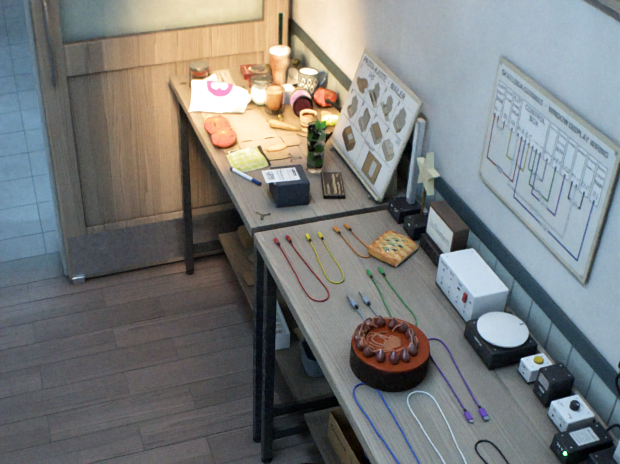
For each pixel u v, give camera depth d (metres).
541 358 2.012
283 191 2.570
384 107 2.614
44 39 3.160
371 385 2.003
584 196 1.841
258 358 2.885
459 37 2.246
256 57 3.503
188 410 3.269
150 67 3.381
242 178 2.739
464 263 2.226
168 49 3.347
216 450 3.115
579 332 1.965
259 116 3.076
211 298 3.798
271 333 2.690
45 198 4.442
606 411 1.921
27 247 4.096
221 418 3.238
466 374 2.045
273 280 2.561
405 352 1.973
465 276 2.182
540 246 2.068
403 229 2.522
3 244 4.116
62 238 3.789
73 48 3.218
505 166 2.131
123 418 3.233
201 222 3.906
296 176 2.594
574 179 1.865
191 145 3.660
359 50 2.903
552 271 2.038
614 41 1.661
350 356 2.050
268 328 2.673
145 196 3.741
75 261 3.813
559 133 1.885
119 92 3.404
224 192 3.862
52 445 3.124
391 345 2.020
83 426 3.199
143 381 3.388
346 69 3.047
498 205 2.223
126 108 3.457
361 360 1.988
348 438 2.932
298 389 3.119
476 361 2.080
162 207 3.804
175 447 3.124
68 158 3.496
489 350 2.037
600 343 1.904
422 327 2.177
